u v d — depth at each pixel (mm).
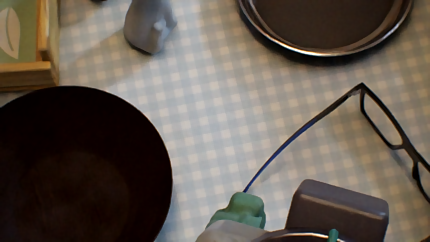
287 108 898
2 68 874
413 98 899
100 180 873
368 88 855
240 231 345
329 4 937
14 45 919
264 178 874
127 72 917
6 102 908
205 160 881
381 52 919
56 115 871
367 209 328
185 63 919
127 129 862
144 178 856
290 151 883
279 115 896
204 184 872
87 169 877
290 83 910
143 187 856
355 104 898
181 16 939
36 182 873
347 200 332
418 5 937
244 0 931
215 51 924
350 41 922
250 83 910
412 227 854
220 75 914
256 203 455
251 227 357
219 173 876
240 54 922
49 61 877
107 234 853
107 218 859
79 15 942
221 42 927
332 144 885
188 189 870
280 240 320
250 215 453
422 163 827
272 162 879
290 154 882
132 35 902
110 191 869
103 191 869
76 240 851
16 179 872
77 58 924
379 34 920
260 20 931
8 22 928
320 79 911
